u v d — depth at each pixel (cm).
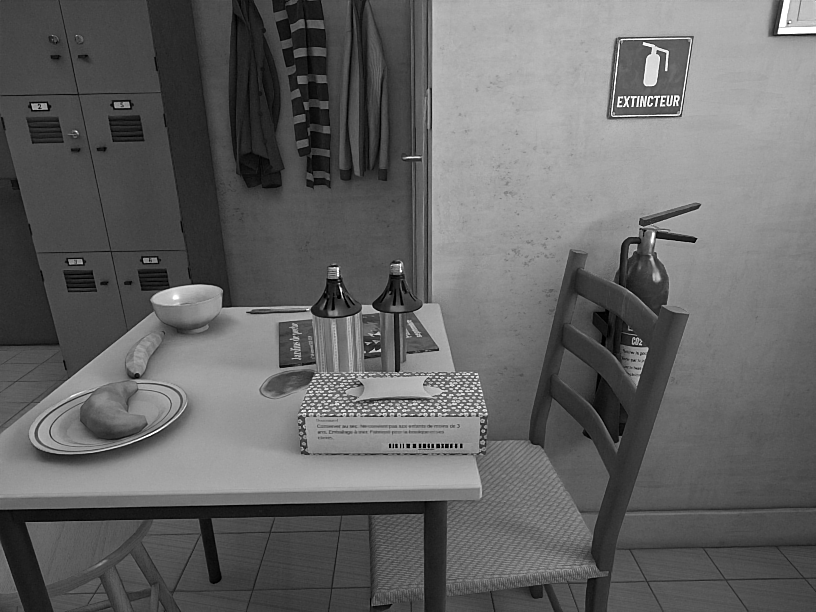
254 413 76.6
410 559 88.2
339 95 231.5
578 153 113.4
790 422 136.3
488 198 116.4
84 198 199.7
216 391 83.1
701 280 123.2
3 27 180.2
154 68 184.9
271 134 222.7
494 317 125.9
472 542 91.5
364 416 64.7
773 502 144.8
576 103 110.0
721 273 122.7
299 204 247.2
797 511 144.1
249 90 217.8
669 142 112.8
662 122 111.4
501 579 84.9
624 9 104.3
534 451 115.9
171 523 161.0
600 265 121.8
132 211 201.5
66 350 220.6
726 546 147.9
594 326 126.9
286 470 64.0
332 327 81.7
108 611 132.4
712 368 130.9
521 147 112.9
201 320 103.0
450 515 97.7
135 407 78.0
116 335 218.6
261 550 150.3
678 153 113.6
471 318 125.9
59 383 249.3
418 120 184.9
